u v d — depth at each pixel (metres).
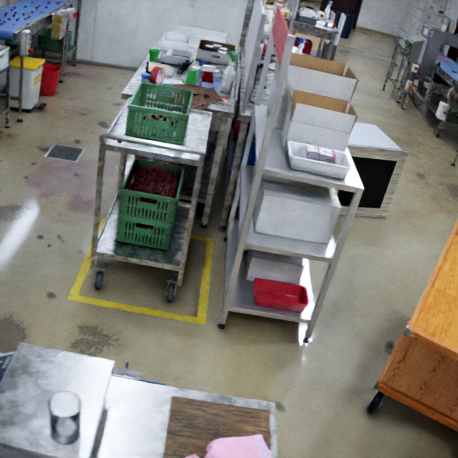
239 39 6.283
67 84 5.731
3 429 1.057
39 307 2.777
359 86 7.986
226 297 2.808
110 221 3.161
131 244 3.006
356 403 2.616
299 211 2.666
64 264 3.124
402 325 3.223
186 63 3.803
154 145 2.456
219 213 3.959
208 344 2.797
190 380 2.562
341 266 3.661
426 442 2.456
